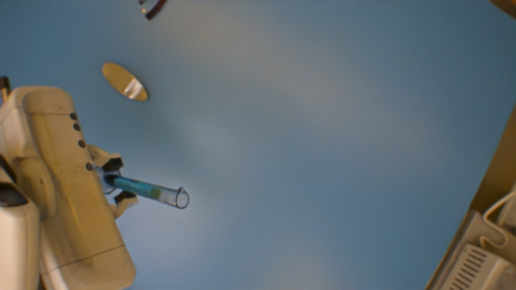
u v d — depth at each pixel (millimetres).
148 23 577
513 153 1261
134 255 554
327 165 559
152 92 569
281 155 561
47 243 220
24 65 576
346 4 575
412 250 549
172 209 558
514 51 568
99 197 282
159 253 554
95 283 235
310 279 549
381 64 568
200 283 550
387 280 547
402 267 548
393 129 562
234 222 556
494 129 560
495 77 565
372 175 558
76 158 281
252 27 574
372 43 570
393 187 556
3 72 576
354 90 566
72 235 243
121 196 322
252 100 567
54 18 581
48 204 229
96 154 318
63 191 256
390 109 564
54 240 225
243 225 555
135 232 556
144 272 552
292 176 559
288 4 576
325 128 563
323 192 557
